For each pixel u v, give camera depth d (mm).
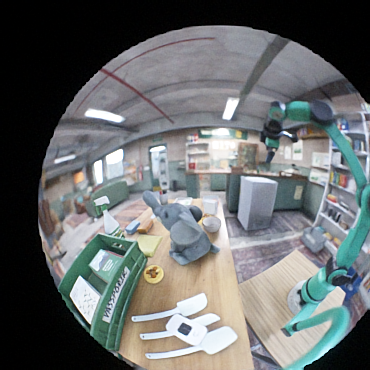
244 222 1797
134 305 147
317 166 1635
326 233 1204
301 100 918
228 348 82
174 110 2531
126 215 2118
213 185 3857
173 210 301
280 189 2187
